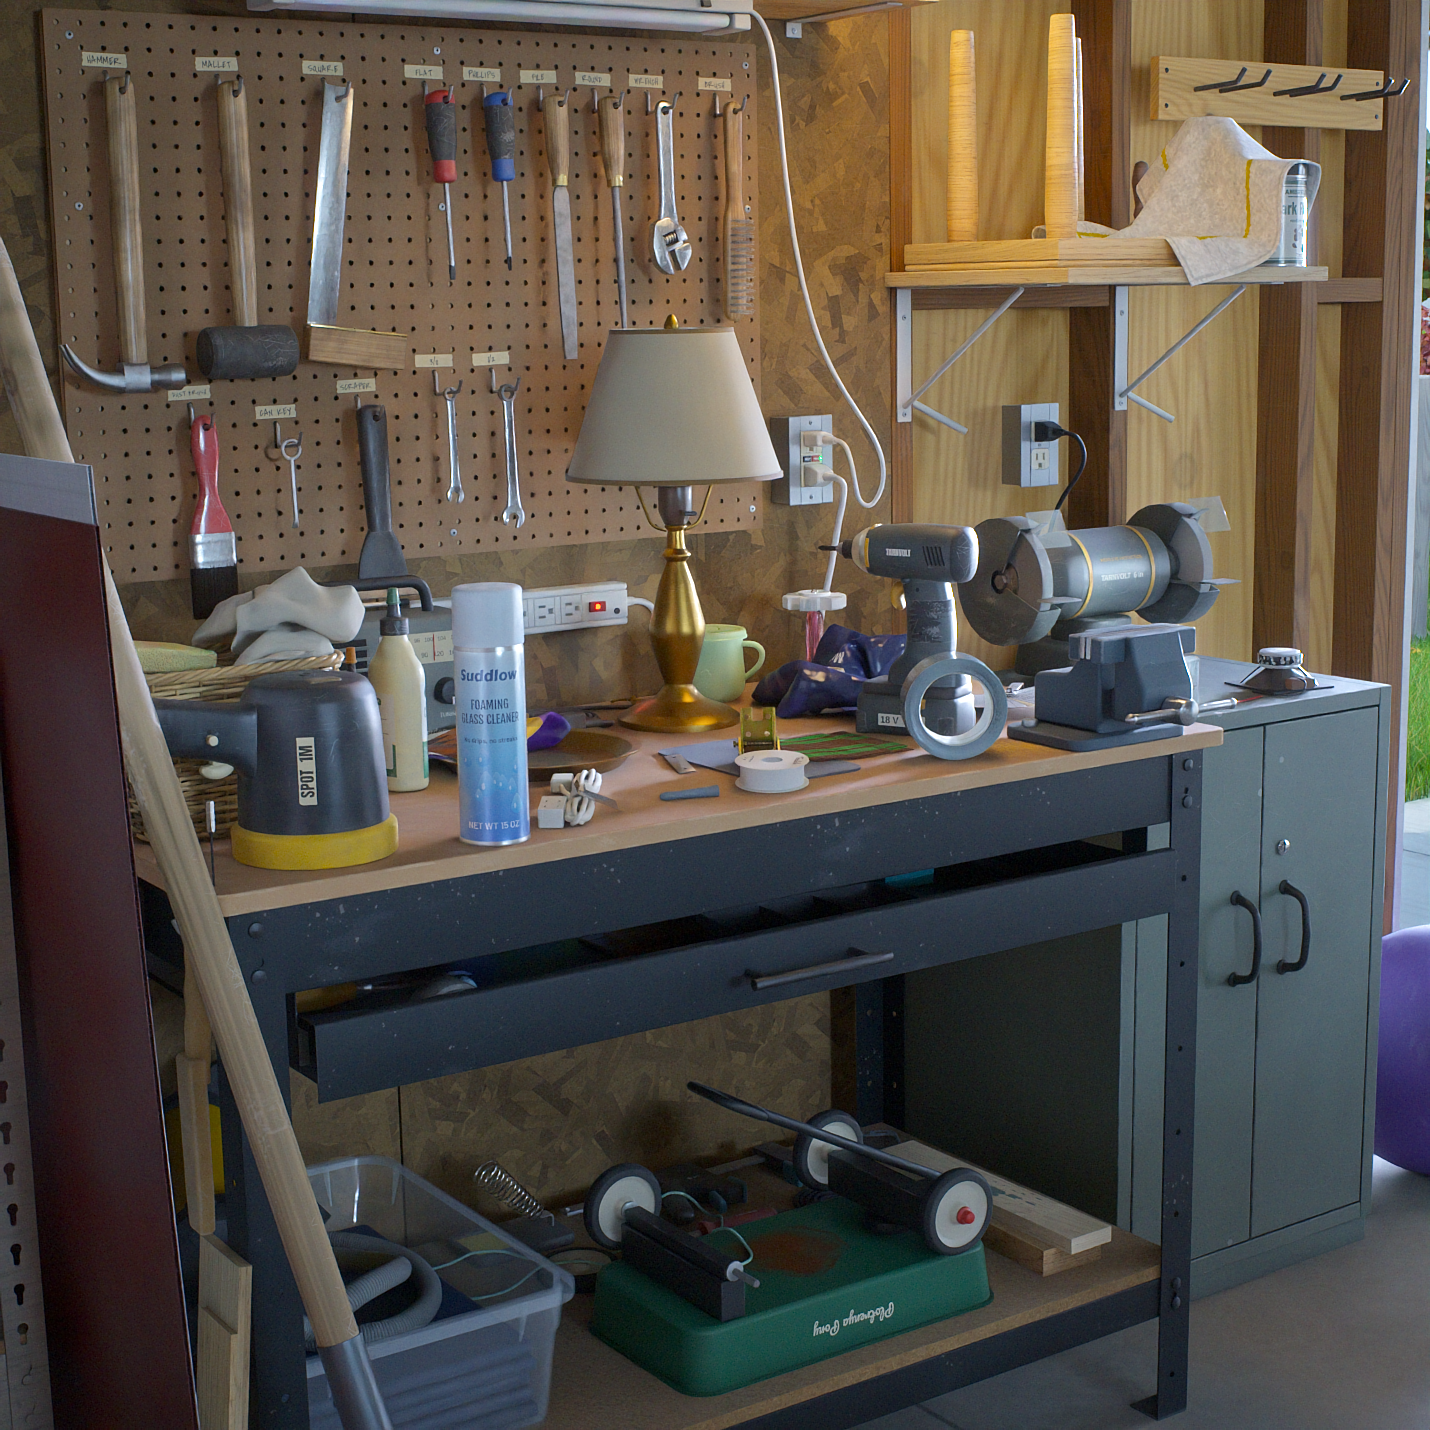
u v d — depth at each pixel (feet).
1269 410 11.924
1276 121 11.302
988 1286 8.632
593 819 7.265
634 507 9.490
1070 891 8.222
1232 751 9.700
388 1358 7.272
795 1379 8.017
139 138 8.112
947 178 10.630
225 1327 6.702
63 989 6.543
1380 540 12.255
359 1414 6.235
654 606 8.818
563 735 8.443
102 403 8.171
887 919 7.757
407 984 7.645
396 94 8.641
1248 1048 10.019
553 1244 9.155
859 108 9.949
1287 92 11.186
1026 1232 8.963
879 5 9.150
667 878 7.331
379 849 6.771
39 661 6.250
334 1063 6.651
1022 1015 10.060
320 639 7.175
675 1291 8.189
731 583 9.913
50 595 6.083
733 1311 7.972
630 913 7.269
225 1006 6.277
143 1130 6.143
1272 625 12.079
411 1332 7.264
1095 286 10.868
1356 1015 10.406
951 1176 8.355
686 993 7.327
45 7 7.938
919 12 10.410
